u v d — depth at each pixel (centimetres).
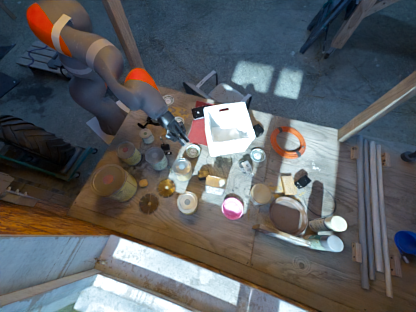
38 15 70.8
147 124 130.1
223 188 95.9
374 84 273.4
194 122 131.5
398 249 99.2
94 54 73.3
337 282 94.2
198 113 132.2
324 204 108.8
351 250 99.7
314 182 113.9
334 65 289.1
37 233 52.0
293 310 69.9
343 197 110.4
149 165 118.5
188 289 72.1
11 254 42.2
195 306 70.1
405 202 109.5
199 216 105.8
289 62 293.4
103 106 122.8
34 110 257.2
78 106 260.5
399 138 239.2
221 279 73.3
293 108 259.1
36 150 174.3
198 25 329.2
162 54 302.1
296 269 96.0
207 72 287.3
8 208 76.9
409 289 93.6
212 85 277.5
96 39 73.8
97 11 340.5
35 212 87.3
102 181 94.9
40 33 72.2
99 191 92.8
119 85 72.5
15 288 45.7
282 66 290.4
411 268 97.0
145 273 74.2
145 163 119.1
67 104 261.6
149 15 338.6
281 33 319.2
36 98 265.0
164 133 128.1
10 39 309.6
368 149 122.6
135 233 102.6
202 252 98.8
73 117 253.3
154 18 335.6
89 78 103.9
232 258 97.6
